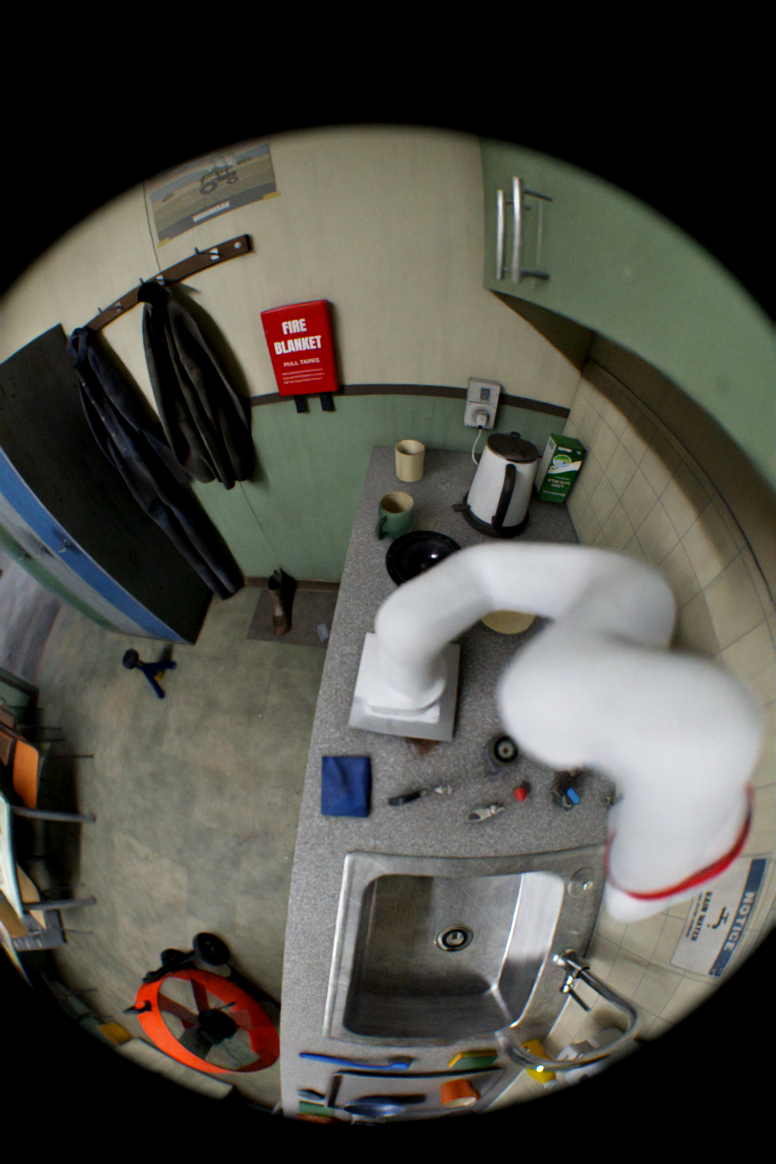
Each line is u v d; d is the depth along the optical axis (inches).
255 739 55.60
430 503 31.15
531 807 17.89
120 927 31.16
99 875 37.86
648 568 6.39
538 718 5.59
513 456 21.58
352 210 9.44
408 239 12.63
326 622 66.13
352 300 19.66
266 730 56.37
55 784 47.94
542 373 23.63
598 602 6.26
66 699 60.04
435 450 35.85
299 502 47.44
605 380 17.94
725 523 8.95
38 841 37.50
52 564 36.91
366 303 19.94
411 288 17.95
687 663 3.44
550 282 6.04
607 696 4.26
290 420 33.97
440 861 16.70
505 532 27.74
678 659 3.63
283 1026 8.74
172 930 34.32
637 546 18.42
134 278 10.88
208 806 49.32
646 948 5.81
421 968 16.32
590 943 11.08
